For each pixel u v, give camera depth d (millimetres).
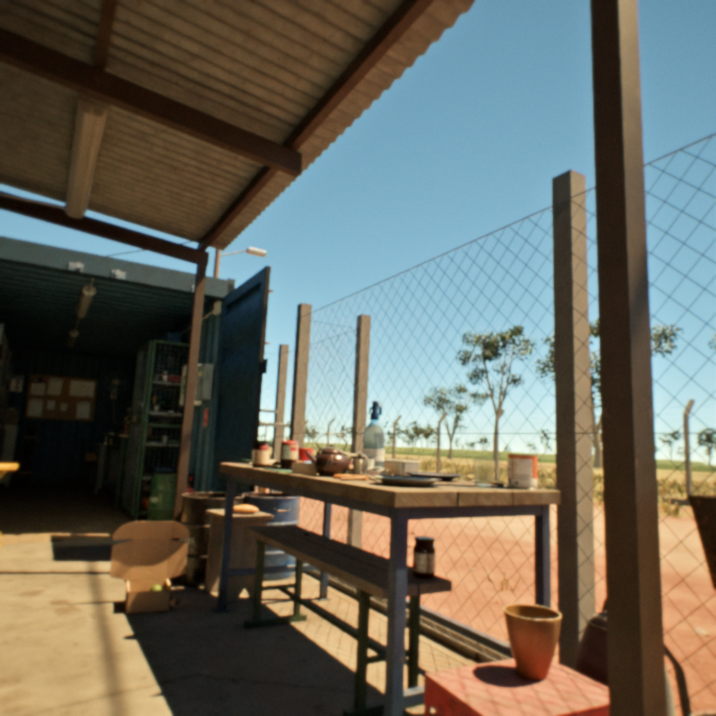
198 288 3839
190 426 3703
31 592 2987
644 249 967
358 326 4554
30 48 2001
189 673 2038
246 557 3043
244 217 3457
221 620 2660
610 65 1016
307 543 2386
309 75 2119
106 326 7652
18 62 1986
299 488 2130
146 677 1988
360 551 2256
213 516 3191
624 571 877
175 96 2335
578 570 1876
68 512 6147
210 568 3150
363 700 1760
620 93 990
